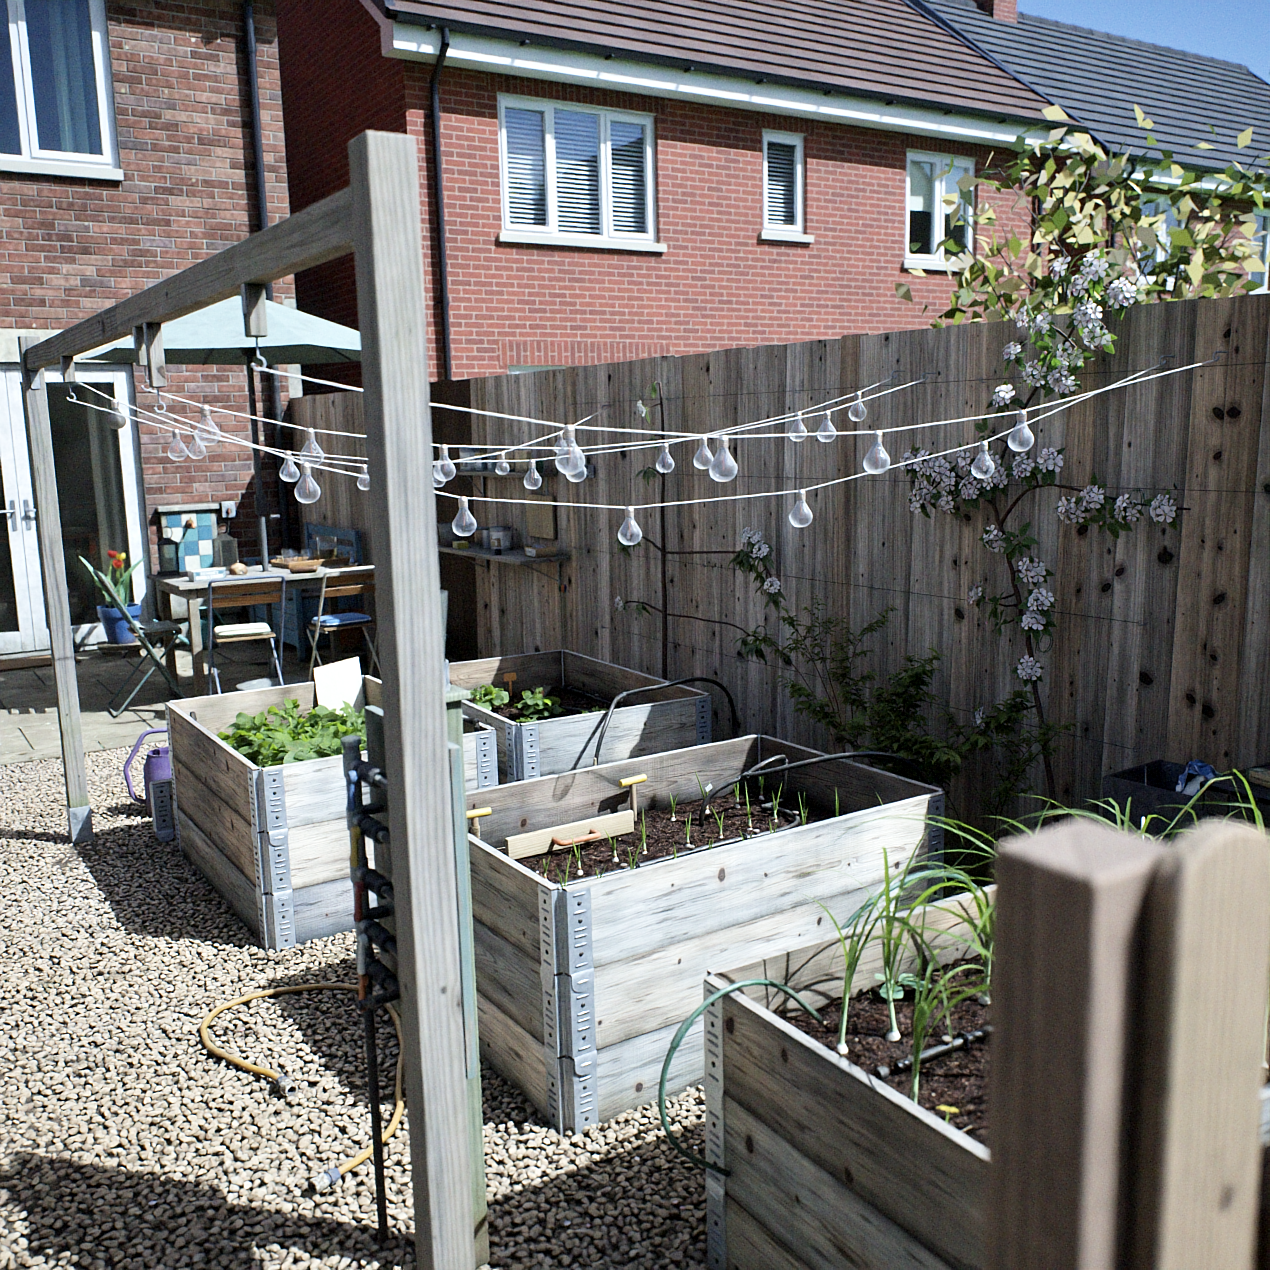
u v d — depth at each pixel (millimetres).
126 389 9097
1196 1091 671
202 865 4373
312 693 4923
